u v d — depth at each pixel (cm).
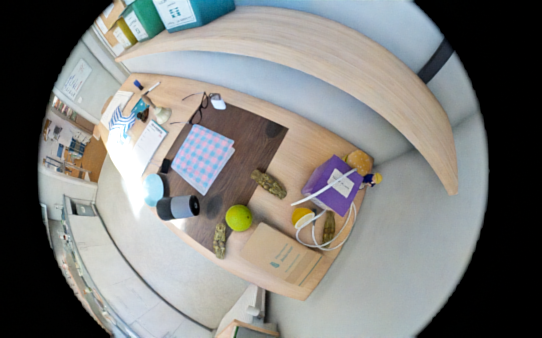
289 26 10.1
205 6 8.3
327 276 36.9
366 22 8.7
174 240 119.0
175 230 38.3
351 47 9.3
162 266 111.6
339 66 8.3
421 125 7.1
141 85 51.5
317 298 32.1
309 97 35.5
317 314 25.4
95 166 145.3
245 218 32.8
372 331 6.8
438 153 6.5
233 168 41.8
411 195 21.1
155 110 41.7
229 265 35.8
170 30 11.3
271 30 9.8
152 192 40.6
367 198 41.4
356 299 18.9
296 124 44.3
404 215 21.1
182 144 44.2
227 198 40.0
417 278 8.0
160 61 43.3
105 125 50.1
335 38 9.6
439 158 6.5
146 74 58.2
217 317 96.6
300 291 33.0
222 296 104.9
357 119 32.1
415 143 8.6
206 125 45.3
